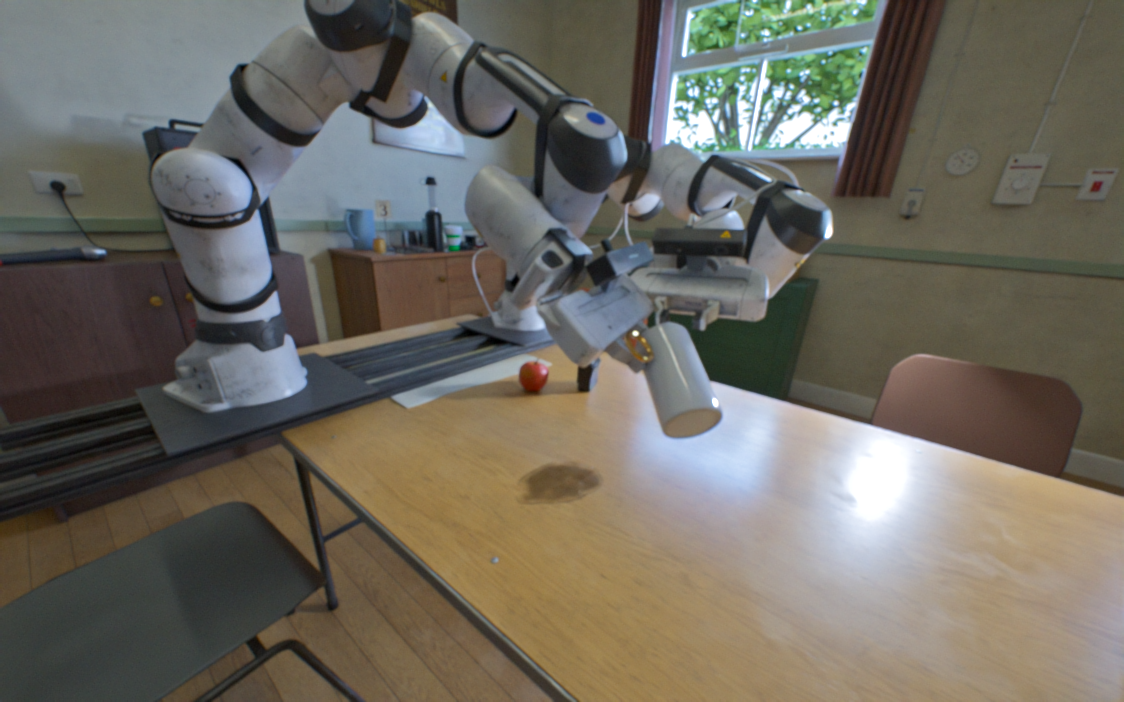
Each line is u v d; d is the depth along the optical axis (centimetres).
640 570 44.4
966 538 51.4
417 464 60.7
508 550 46.2
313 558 130.3
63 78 142.7
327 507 152.2
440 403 79.7
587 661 35.2
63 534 134.7
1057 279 185.3
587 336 42.0
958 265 204.1
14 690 55.7
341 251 211.6
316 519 103.1
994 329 202.0
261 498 155.1
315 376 80.2
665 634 37.8
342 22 53.2
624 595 41.4
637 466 62.8
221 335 63.8
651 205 93.3
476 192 49.2
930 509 56.4
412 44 57.8
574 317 42.8
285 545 81.1
